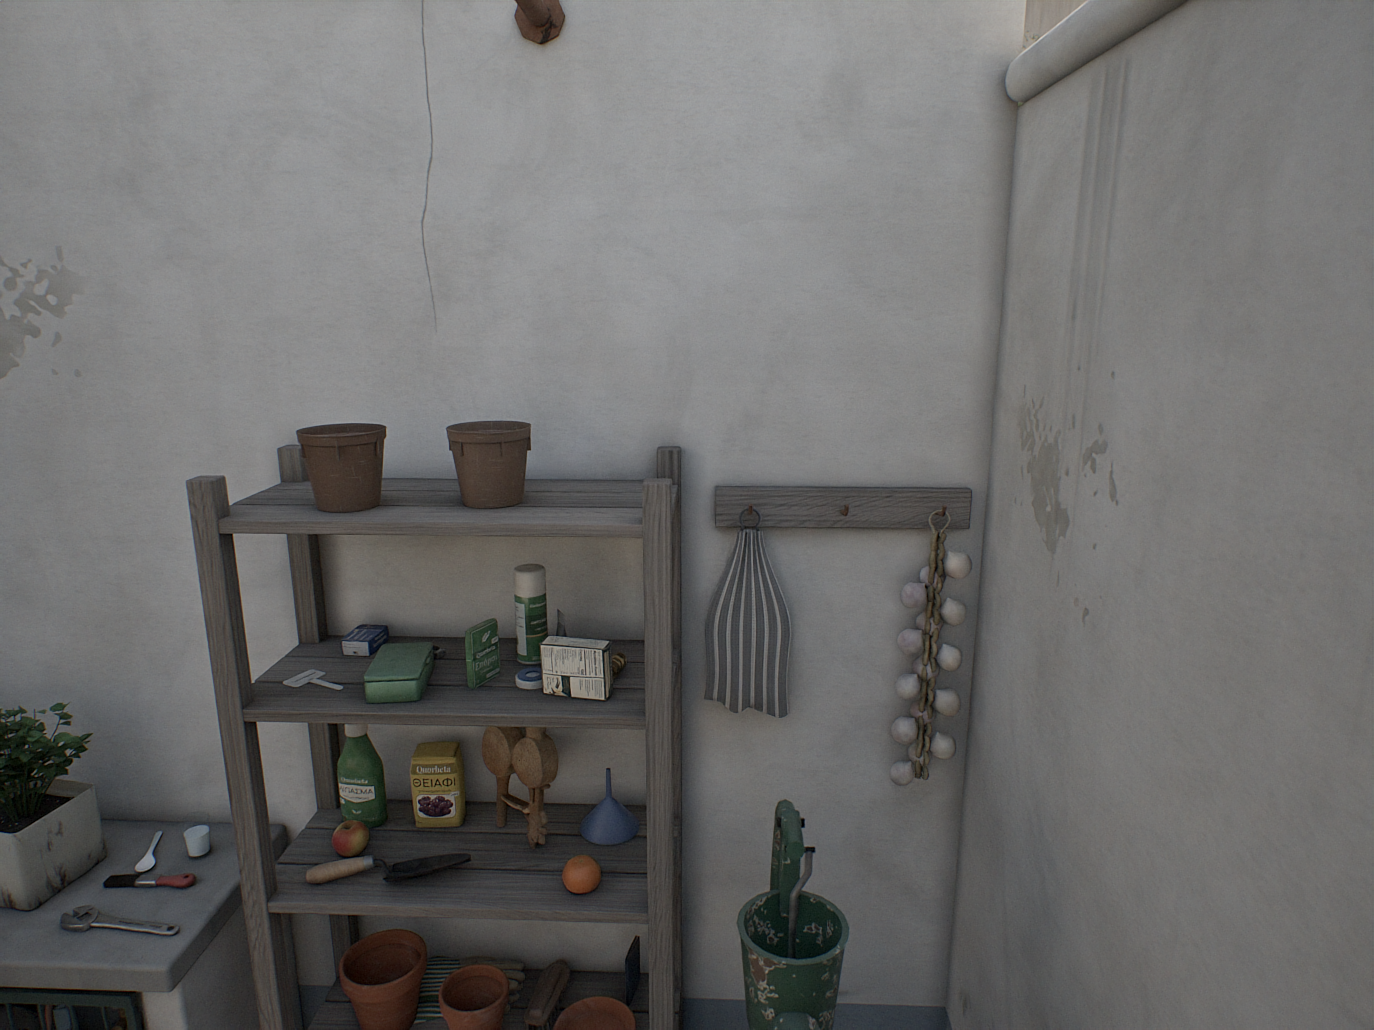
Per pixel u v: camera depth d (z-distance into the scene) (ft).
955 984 5.771
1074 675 3.867
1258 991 2.527
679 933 5.821
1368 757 2.106
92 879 5.364
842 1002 6.057
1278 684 2.449
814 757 5.635
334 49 4.783
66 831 5.268
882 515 5.170
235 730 4.605
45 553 5.556
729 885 5.884
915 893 5.831
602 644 4.643
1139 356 3.286
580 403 5.172
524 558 5.413
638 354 5.090
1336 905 2.211
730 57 4.699
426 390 5.198
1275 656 2.463
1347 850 2.174
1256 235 2.568
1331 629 2.238
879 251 4.894
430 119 4.840
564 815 5.650
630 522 4.285
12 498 5.480
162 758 5.862
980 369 5.018
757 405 5.126
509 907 4.809
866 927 5.909
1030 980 4.380
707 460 5.216
